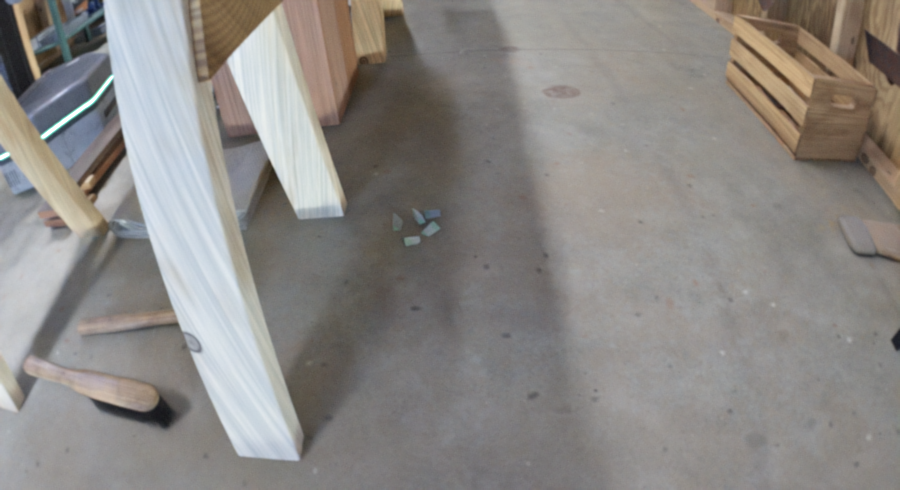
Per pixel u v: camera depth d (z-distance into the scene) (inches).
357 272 32.35
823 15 43.22
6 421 23.21
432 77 52.95
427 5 74.11
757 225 32.74
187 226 17.21
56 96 41.42
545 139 42.31
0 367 22.85
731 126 43.11
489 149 41.65
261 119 28.27
